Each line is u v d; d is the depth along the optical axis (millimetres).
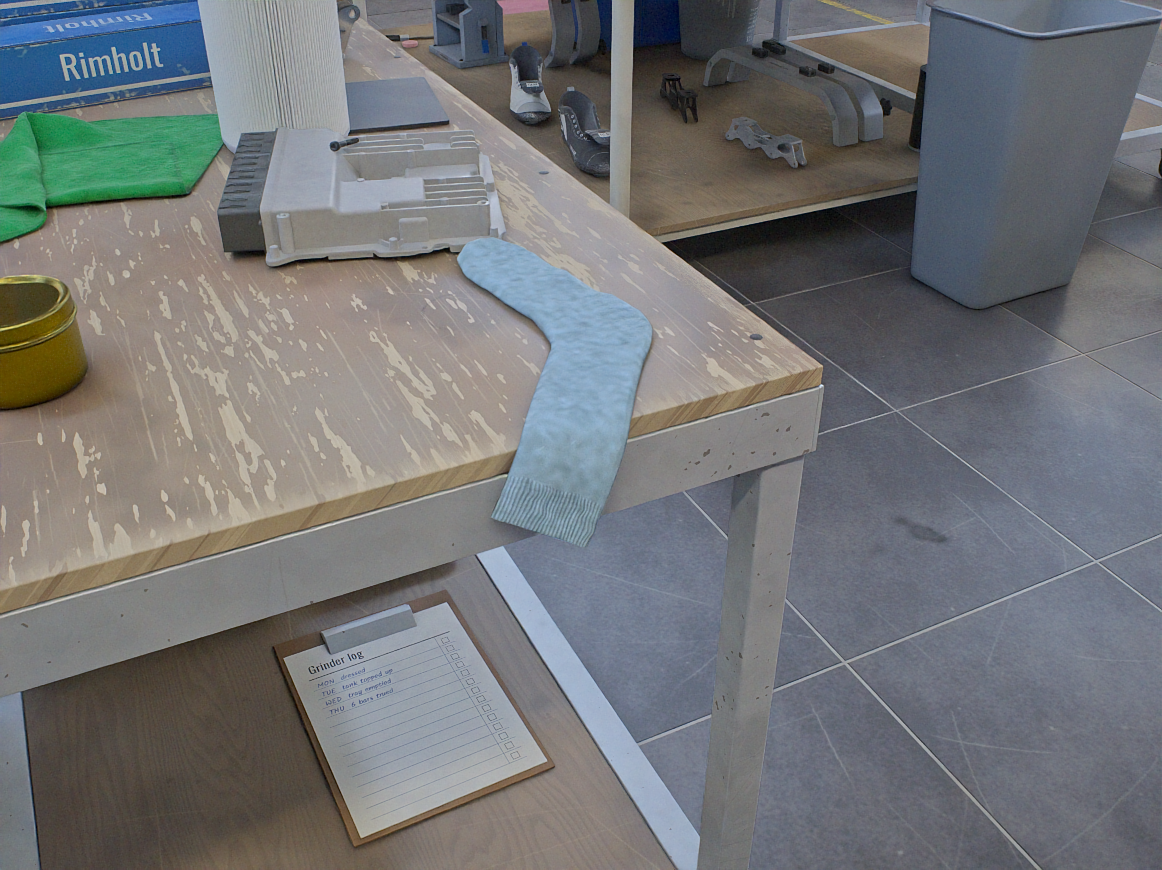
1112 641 1630
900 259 2724
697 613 1682
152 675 1313
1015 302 2535
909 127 2996
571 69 3443
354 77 1269
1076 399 2188
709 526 1856
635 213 2496
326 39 1004
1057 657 1603
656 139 2906
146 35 1179
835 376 2260
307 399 693
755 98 3202
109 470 630
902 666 1589
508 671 1322
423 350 744
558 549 1806
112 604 577
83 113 1166
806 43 3671
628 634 1644
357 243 863
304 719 1253
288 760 1210
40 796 1167
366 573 643
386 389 703
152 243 889
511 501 650
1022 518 1873
